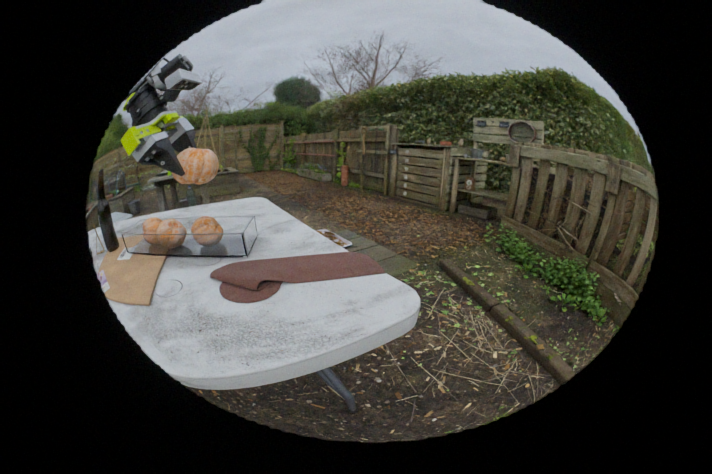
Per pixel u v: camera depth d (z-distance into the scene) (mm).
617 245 1020
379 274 354
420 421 447
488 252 1884
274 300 277
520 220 1816
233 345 185
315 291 304
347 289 313
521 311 1100
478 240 2147
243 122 7037
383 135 3783
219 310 239
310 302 280
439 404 549
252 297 274
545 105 2876
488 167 3883
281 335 215
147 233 344
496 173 3851
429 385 673
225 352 171
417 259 1786
